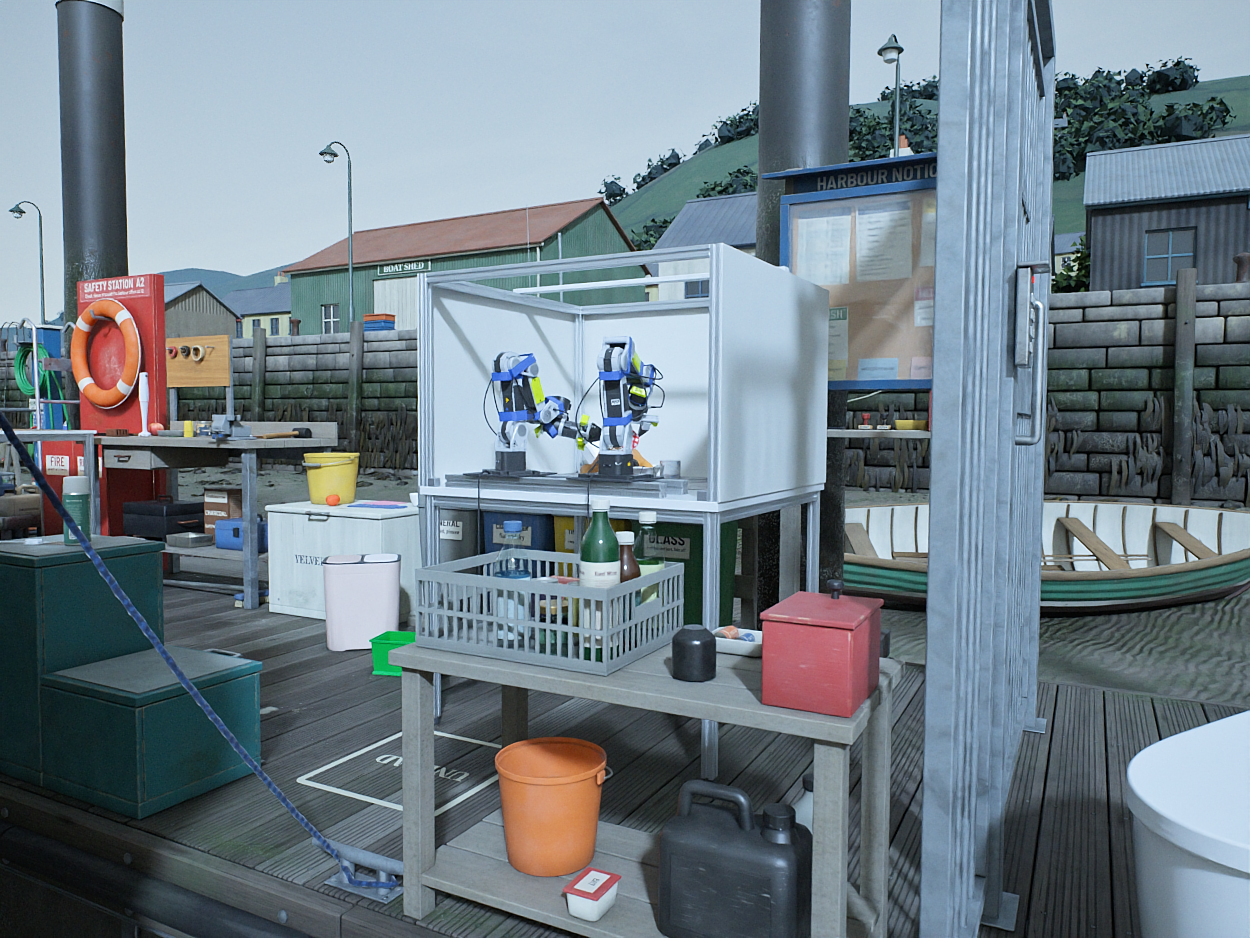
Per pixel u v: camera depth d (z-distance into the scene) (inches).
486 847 70.49
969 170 45.43
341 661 137.46
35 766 90.09
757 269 95.52
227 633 155.02
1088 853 77.38
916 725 109.85
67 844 83.38
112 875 78.25
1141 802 47.94
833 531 153.60
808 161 148.92
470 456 116.21
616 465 96.85
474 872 66.54
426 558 108.52
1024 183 88.07
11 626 91.02
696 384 128.41
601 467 97.99
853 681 51.33
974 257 53.11
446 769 95.15
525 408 108.76
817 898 51.92
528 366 105.35
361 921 66.29
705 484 112.53
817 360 114.79
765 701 53.38
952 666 46.41
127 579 97.16
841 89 150.38
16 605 90.42
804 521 151.72
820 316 115.33
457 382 113.52
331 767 95.47
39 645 89.18
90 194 243.85
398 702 117.59
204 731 88.39
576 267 95.66
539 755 72.62
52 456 217.40
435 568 68.20
